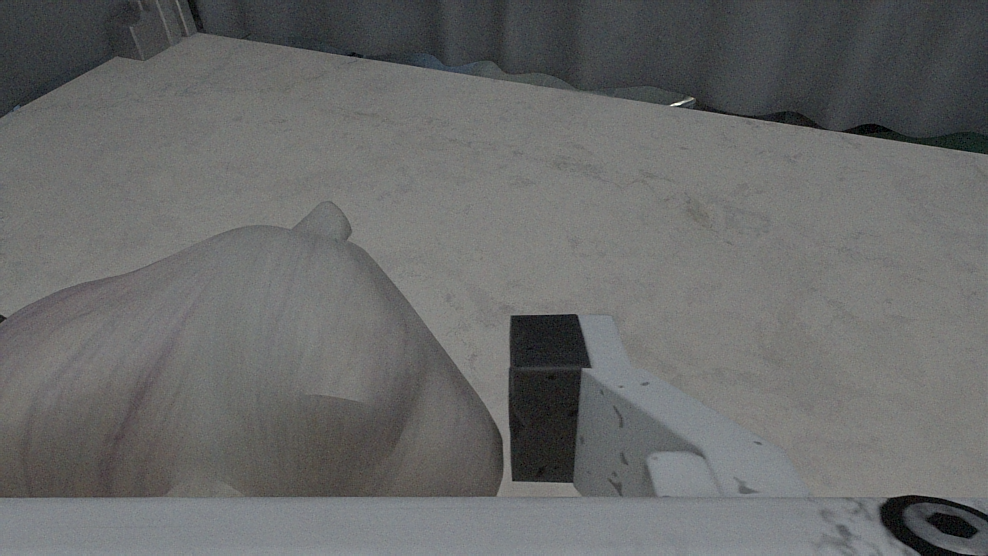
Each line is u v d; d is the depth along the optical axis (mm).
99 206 482
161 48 682
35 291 415
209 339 74
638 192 480
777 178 489
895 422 329
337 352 71
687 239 439
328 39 685
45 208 482
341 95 604
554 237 444
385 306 77
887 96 527
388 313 77
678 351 367
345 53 1923
